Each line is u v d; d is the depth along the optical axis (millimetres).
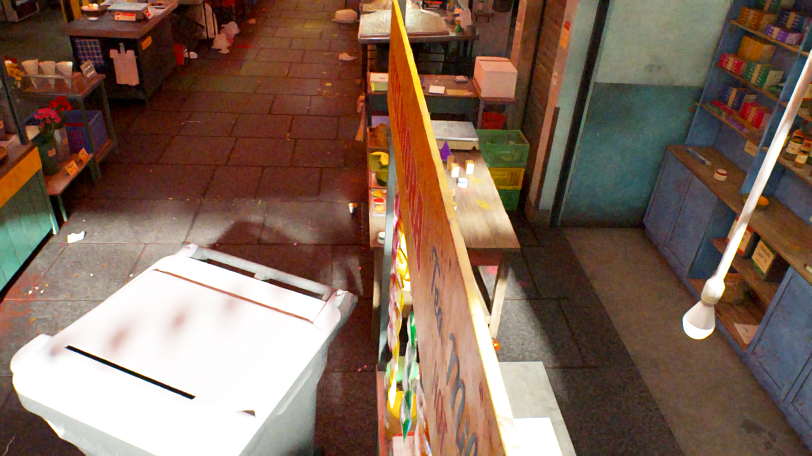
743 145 4077
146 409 1616
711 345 3678
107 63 6000
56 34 8338
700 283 4076
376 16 6742
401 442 1509
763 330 3338
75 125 5007
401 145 1130
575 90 4144
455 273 530
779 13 3608
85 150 4841
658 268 4368
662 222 4450
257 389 1744
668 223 4356
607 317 3838
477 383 433
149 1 6994
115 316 1925
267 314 2035
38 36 8199
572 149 4388
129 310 1964
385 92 4930
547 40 4904
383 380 2135
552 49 4770
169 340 1847
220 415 1620
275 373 1816
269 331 1949
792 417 3157
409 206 956
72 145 4841
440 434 604
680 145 4395
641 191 4658
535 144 5181
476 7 8438
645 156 4487
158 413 1605
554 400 2111
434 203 672
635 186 4628
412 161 919
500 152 4624
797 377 3077
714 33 4007
